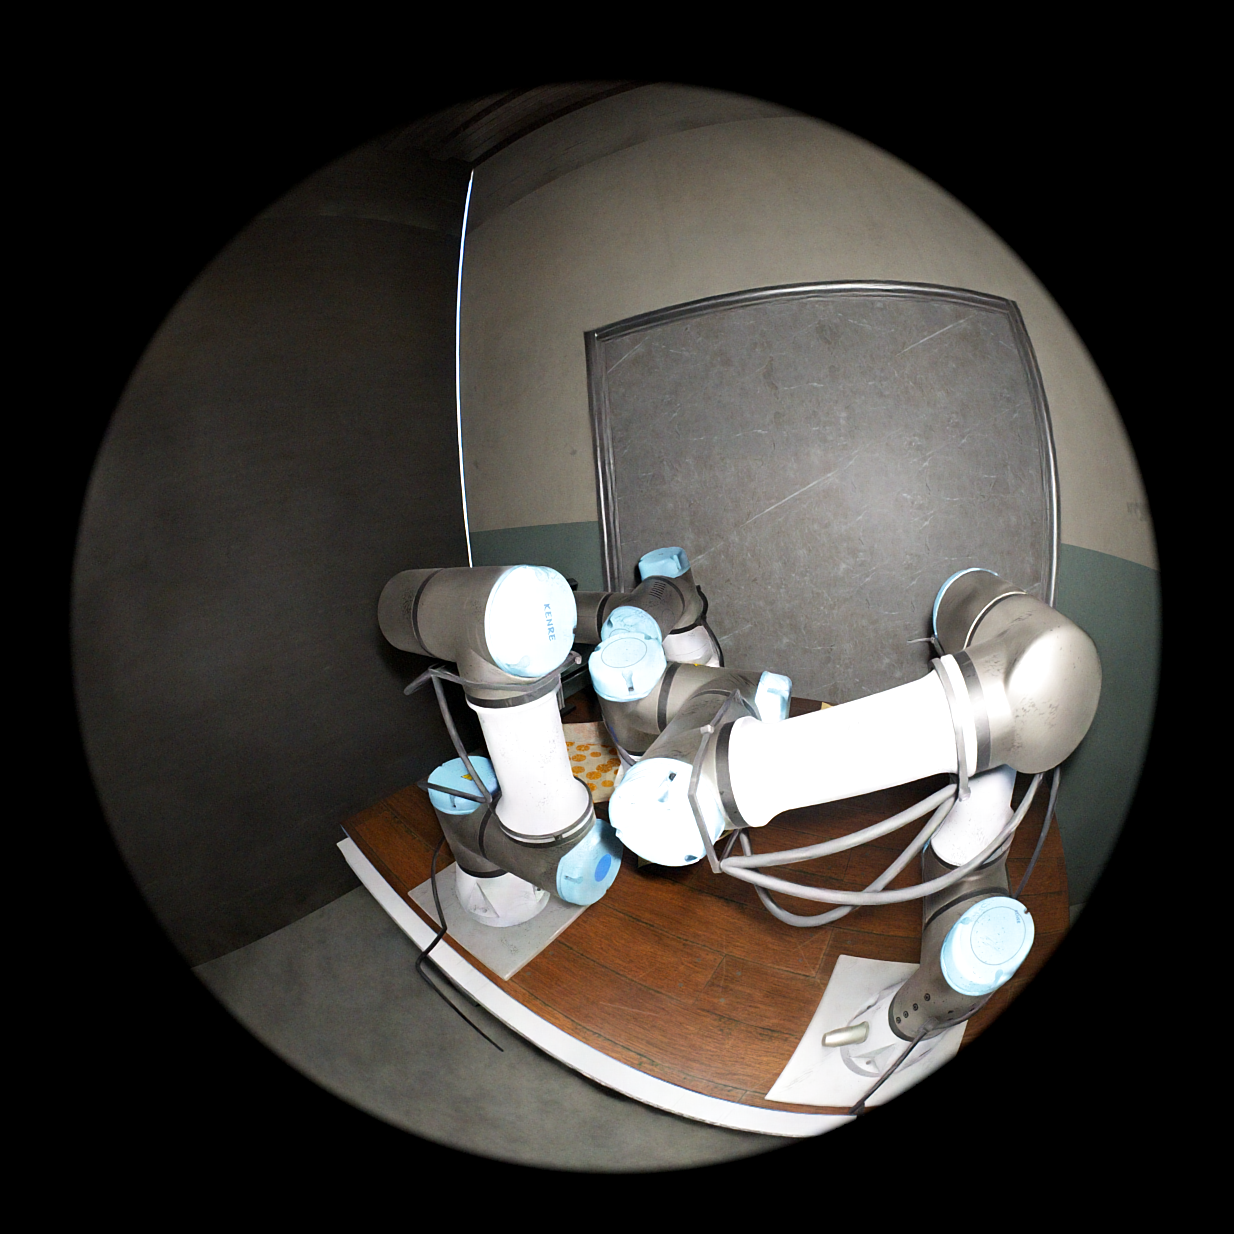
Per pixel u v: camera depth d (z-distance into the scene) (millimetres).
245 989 481
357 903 1131
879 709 168
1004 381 468
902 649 803
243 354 686
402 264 1047
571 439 1213
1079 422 362
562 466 1260
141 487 501
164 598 649
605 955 386
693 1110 164
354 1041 525
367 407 1151
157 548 605
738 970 342
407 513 1375
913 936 304
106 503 370
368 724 1311
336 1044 477
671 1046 254
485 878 417
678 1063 230
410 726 1464
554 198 931
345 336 988
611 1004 316
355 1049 493
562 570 1372
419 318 1208
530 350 1202
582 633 490
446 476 1489
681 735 236
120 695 483
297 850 1023
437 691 319
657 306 924
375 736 1336
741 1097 169
